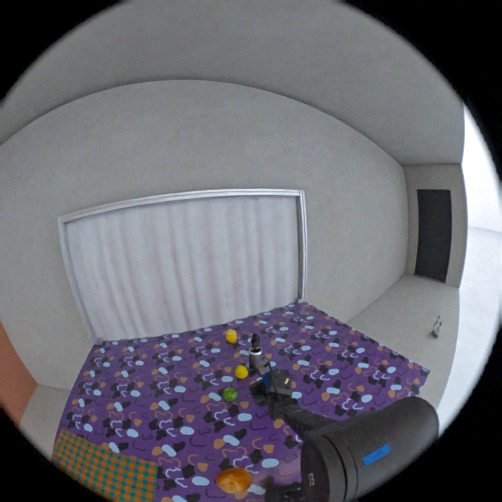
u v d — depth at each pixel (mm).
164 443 294
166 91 794
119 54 351
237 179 1090
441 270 1745
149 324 959
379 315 1760
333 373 552
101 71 424
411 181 2191
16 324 550
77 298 740
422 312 1357
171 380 626
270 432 349
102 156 762
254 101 1018
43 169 580
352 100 945
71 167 687
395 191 2052
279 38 417
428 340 874
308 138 1233
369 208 1694
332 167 1372
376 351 570
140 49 386
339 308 1723
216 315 1107
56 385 722
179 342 928
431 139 823
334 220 1459
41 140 495
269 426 376
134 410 417
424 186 1882
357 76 579
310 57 549
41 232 664
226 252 1064
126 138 794
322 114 1258
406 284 2286
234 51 579
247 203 1050
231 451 285
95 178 776
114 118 722
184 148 939
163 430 352
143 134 829
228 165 1053
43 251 688
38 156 525
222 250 1048
